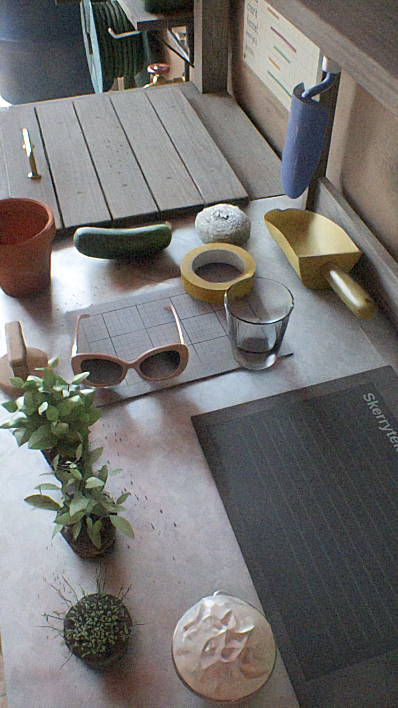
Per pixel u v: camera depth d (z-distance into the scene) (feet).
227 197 3.470
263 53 3.853
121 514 2.219
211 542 2.145
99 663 1.753
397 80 1.154
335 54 1.349
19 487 2.295
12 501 2.255
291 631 1.922
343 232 3.075
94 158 3.770
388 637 1.900
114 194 3.497
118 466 2.357
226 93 4.522
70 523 1.867
